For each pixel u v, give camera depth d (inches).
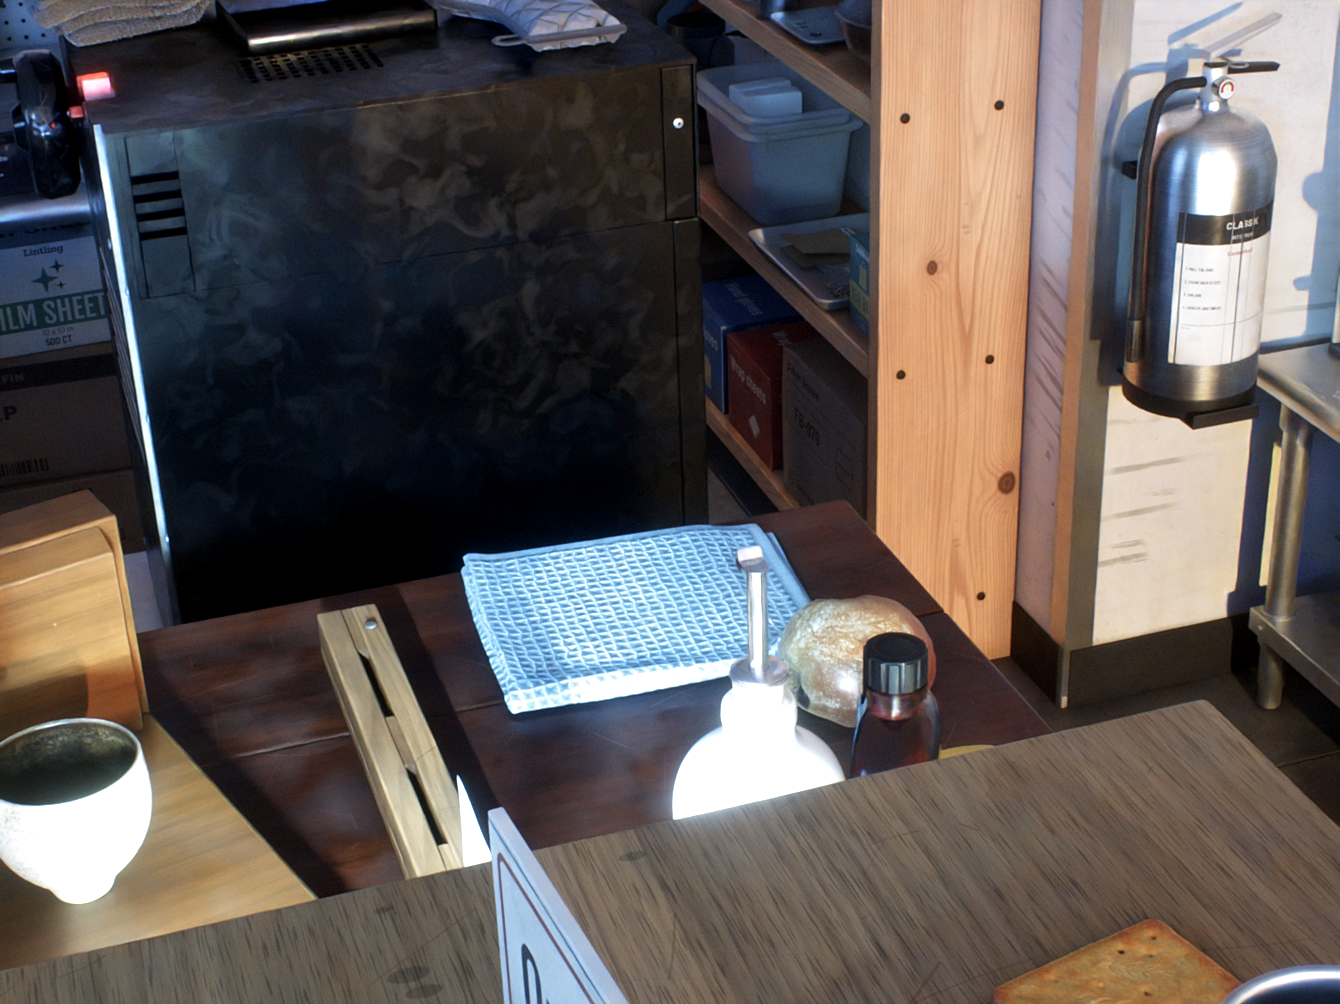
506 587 60.54
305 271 66.71
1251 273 112.10
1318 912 26.58
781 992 25.61
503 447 71.50
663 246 70.21
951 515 130.04
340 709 56.17
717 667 56.34
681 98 68.19
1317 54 116.62
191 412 67.51
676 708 55.70
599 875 27.68
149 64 69.13
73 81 70.72
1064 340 121.90
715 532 63.13
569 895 27.35
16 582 49.39
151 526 74.34
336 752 54.44
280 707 56.34
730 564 61.39
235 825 49.18
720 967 26.04
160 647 59.17
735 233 143.68
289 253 66.30
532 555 62.12
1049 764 29.51
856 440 131.06
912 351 124.18
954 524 130.40
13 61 72.23
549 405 71.38
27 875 45.51
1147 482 125.51
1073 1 114.03
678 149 68.91
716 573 60.85
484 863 27.98
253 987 26.00
